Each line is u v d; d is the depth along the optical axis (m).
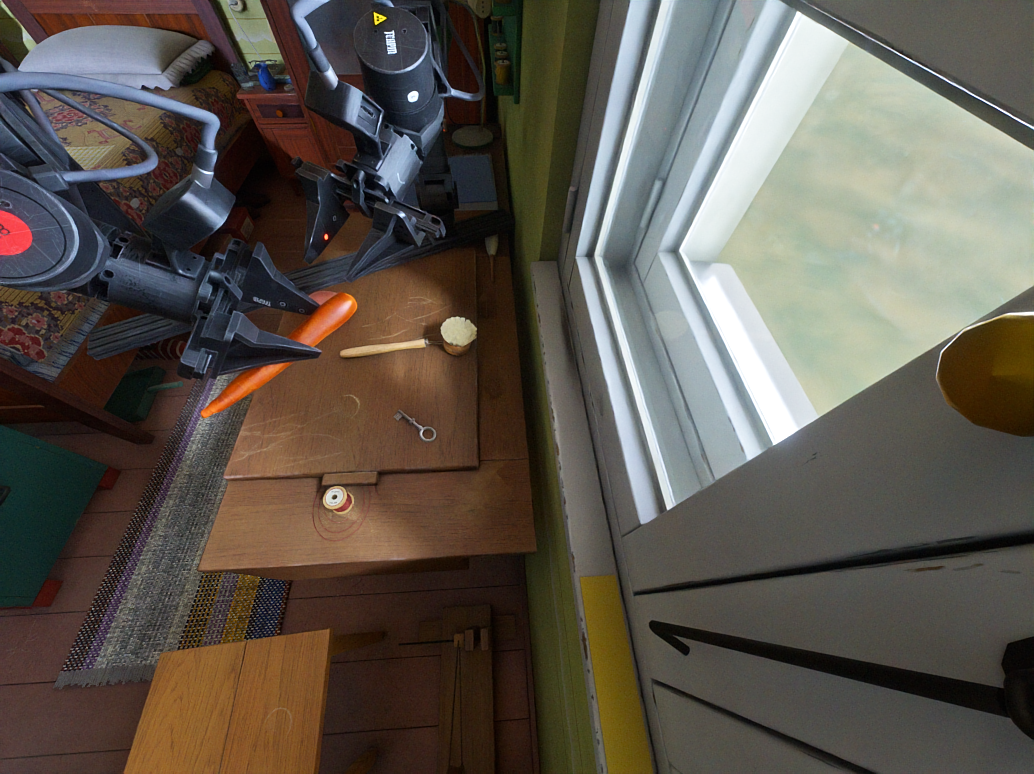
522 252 0.856
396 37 0.303
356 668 1.025
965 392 0.068
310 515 0.525
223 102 1.873
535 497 0.776
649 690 0.287
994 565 0.085
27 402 1.111
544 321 0.520
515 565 1.173
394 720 0.967
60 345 1.145
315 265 0.758
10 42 1.887
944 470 0.094
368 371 0.640
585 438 0.422
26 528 1.042
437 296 0.742
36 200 0.201
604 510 0.379
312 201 0.362
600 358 0.387
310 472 0.541
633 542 0.310
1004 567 0.083
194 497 1.268
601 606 0.331
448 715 0.918
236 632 1.061
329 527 0.517
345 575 0.648
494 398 0.636
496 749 0.940
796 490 0.140
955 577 0.092
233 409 1.456
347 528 0.515
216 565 0.488
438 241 0.797
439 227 0.361
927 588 0.099
